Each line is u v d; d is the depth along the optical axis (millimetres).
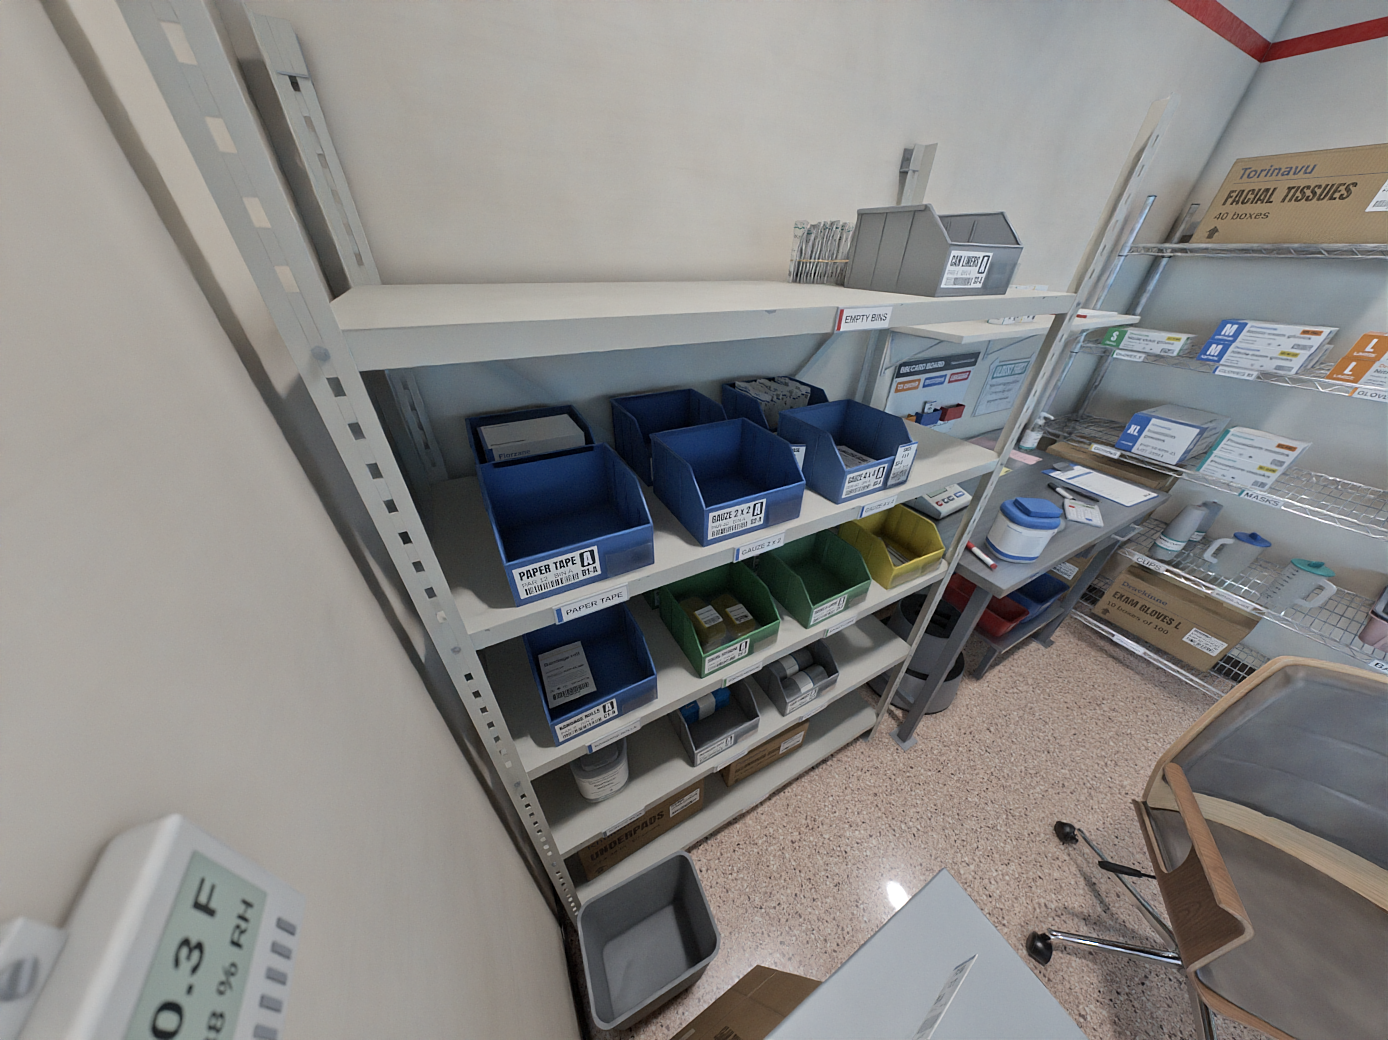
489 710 586
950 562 1200
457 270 707
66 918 120
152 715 163
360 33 542
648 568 621
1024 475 1741
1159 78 1300
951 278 663
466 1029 363
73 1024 103
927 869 1332
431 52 578
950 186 1117
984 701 1840
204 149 248
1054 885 1305
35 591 136
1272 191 1316
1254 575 1831
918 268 677
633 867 1210
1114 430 2112
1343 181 1210
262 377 334
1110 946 1105
